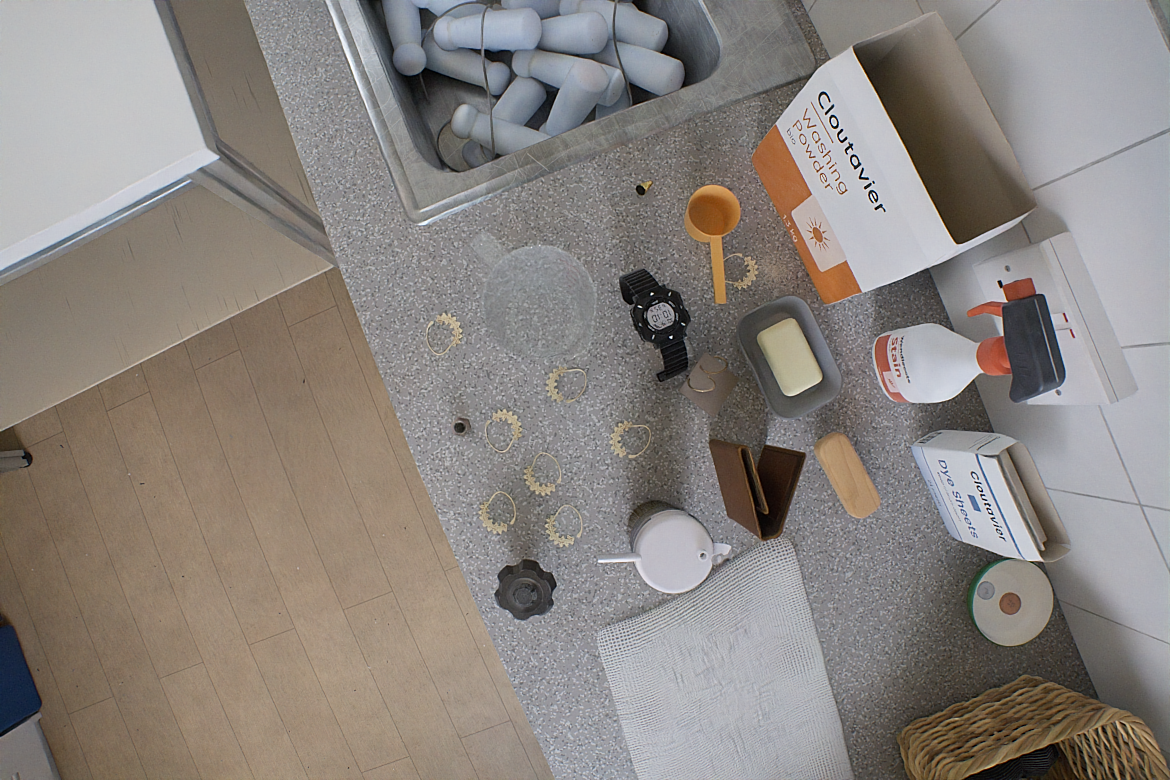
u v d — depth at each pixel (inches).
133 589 59.97
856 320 25.06
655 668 24.59
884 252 19.19
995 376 23.46
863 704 24.46
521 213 25.30
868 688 24.48
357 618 59.76
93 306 51.72
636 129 25.24
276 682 59.55
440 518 24.87
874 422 24.90
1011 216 17.53
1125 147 15.09
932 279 25.10
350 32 25.55
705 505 24.82
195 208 51.97
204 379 60.72
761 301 25.11
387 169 25.40
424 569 59.90
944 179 19.60
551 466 24.92
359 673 59.55
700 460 24.89
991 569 24.22
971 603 23.43
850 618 24.60
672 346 21.39
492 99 32.30
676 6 27.68
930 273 25.11
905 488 24.79
